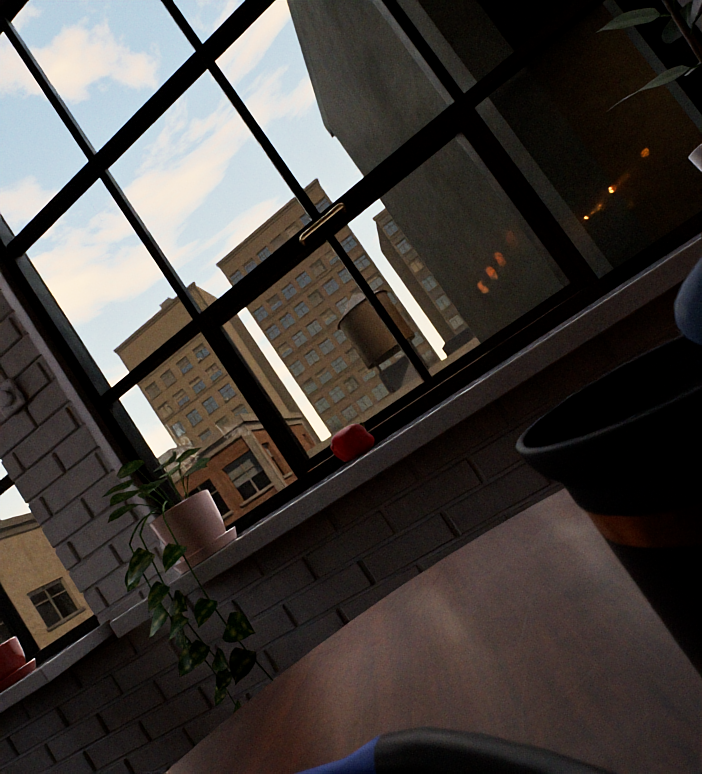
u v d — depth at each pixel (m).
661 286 0.616
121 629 0.874
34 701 1.225
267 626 1.043
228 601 1.071
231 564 0.806
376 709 0.153
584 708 0.102
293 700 0.198
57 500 1.153
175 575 1.087
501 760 0.059
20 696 0.949
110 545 1.131
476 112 0.928
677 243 0.859
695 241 0.605
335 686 0.186
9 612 1.353
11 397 1.130
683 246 0.694
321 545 1.003
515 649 0.137
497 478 0.905
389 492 0.950
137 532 1.105
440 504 0.927
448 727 0.123
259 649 1.063
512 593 0.168
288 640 1.032
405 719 0.138
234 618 0.735
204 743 0.214
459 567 0.222
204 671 1.094
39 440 1.147
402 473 0.941
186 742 1.124
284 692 0.212
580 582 0.148
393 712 0.145
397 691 0.155
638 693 0.097
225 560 0.809
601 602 0.133
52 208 1.183
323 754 0.147
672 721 0.087
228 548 0.805
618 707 0.097
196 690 1.103
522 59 0.905
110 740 1.179
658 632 0.109
